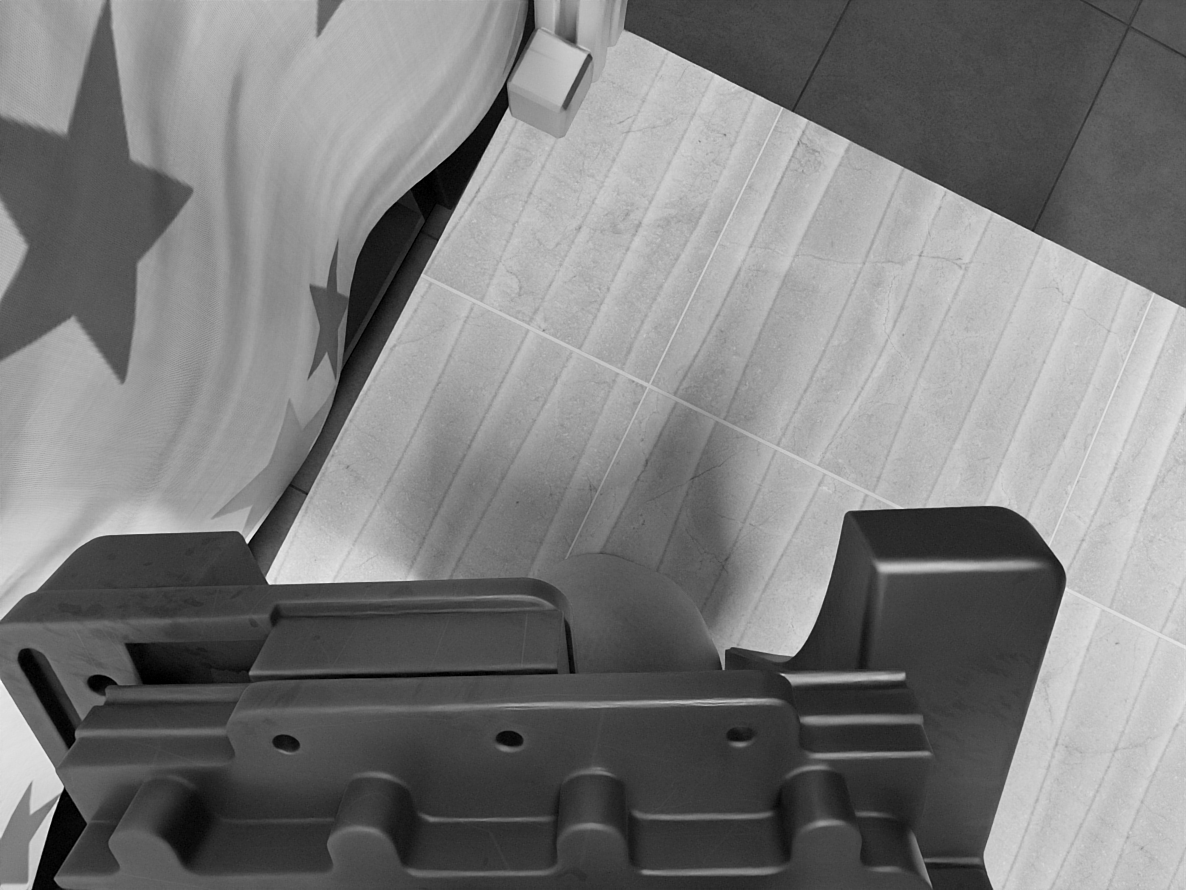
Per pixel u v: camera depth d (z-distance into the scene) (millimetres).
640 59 237
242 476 188
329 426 928
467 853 72
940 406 234
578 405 228
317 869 72
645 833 73
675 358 231
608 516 227
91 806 76
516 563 224
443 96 203
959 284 237
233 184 144
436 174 757
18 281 94
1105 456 236
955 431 234
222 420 162
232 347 153
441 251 229
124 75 106
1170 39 1023
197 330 138
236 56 134
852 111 991
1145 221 1002
